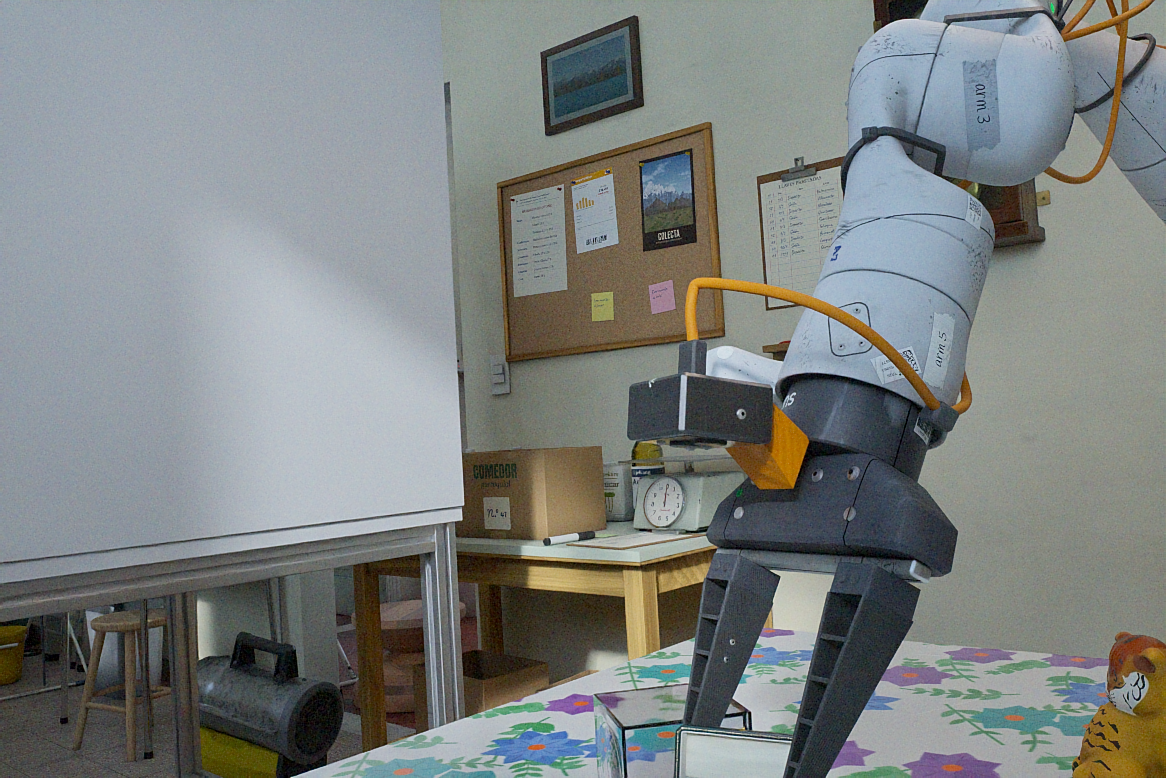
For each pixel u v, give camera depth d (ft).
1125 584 6.050
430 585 5.867
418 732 8.540
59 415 4.204
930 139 1.501
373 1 5.661
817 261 7.427
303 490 5.092
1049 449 6.352
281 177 5.124
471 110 9.953
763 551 1.402
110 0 4.491
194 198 4.748
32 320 4.147
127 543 4.386
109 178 4.439
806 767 1.136
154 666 13.590
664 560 6.673
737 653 1.383
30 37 4.211
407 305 5.697
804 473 1.341
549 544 6.877
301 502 5.078
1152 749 1.939
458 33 10.083
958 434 6.745
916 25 1.510
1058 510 6.315
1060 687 2.761
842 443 1.279
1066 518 6.282
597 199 8.814
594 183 8.837
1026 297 6.445
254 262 4.972
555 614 9.213
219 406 4.773
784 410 1.377
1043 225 6.371
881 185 1.421
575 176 8.990
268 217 5.050
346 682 13.396
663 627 8.395
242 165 4.957
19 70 4.169
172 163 4.674
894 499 1.173
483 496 7.599
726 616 1.381
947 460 6.796
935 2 1.699
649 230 8.435
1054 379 6.331
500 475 7.488
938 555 1.151
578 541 7.036
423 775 2.359
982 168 1.503
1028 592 6.437
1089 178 2.013
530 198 9.358
